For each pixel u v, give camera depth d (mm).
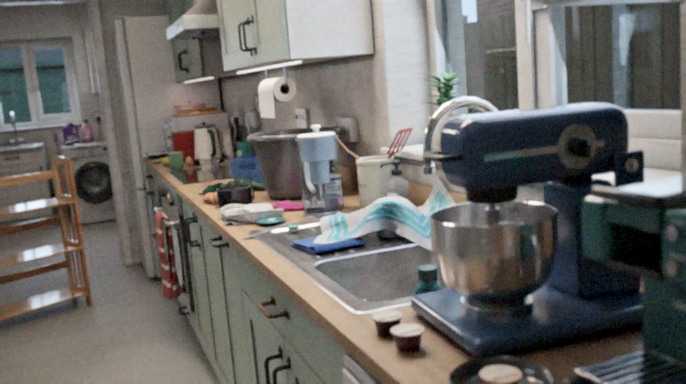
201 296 2990
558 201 1124
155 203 4577
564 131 1039
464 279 1035
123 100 4795
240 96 4320
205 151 3886
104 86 5162
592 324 1020
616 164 1063
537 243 967
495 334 989
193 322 3349
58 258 5859
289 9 2198
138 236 5285
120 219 5323
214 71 3713
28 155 7062
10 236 7030
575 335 1013
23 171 7070
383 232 1795
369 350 1060
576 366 945
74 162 7208
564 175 1060
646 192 722
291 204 2366
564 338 1009
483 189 1028
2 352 3711
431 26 2266
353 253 1648
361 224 1776
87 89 7732
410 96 2302
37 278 5238
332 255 1671
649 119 1465
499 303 1056
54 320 4190
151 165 4168
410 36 2275
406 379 948
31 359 3575
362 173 2167
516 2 1821
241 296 2065
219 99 4854
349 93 2580
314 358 1399
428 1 2262
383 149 2303
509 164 1019
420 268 1359
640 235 789
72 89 7835
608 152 1068
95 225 7262
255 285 1852
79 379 3269
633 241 786
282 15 2194
